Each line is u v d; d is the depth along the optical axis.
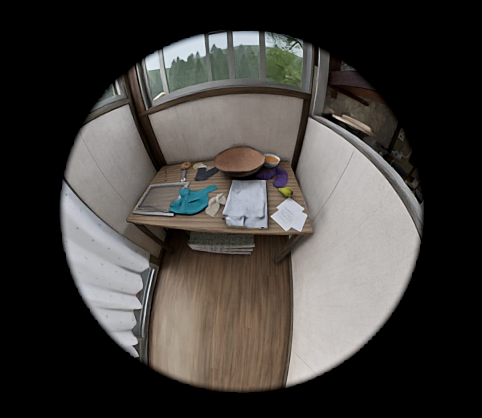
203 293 0.928
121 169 0.595
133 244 0.723
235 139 0.840
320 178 0.598
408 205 0.110
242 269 1.068
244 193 0.687
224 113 0.675
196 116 0.684
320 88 0.418
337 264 0.406
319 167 0.597
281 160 0.955
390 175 0.170
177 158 0.980
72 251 0.191
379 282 0.167
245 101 0.600
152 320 0.691
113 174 0.529
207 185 0.776
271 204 0.657
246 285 0.975
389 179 0.170
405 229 0.117
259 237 1.264
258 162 0.812
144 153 0.805
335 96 0.423
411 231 0.096
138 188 0.805
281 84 0.514
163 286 0.937
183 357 0.493
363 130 0.355
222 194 0.702
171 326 0.692
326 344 0.254
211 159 0.995
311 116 0.574
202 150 0.923
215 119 0.711
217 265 1.096
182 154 0.948
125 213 0.678
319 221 0.614
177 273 1.034
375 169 0.221
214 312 0.822
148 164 0.885
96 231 0.377
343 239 0.394
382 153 0.609
